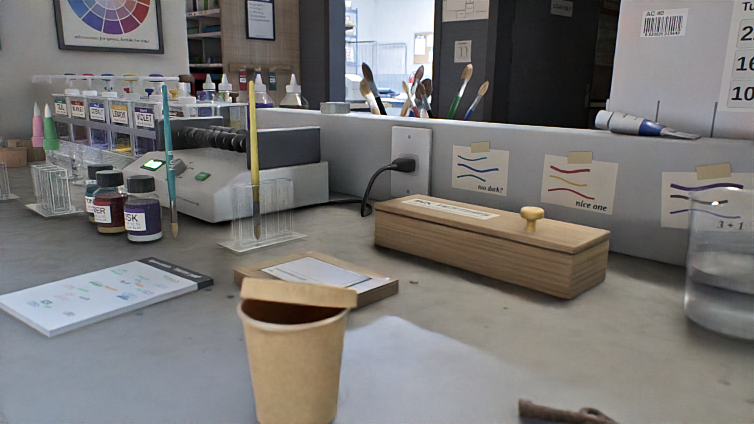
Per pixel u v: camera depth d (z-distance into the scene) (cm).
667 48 67.9
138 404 34.4
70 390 35.9
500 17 312.3
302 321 35.4
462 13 326.0
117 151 141.0
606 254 55.7
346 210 85.8
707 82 65.6
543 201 71.3
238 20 389.7
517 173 73.3
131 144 130.2
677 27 66.8
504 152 74.1
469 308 49.4
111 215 70.0
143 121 125.2
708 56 65.1
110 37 183.3
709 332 45.3
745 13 62.1
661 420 33.4
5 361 39.5
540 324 46.3
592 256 53.4
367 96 113.0
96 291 50.5
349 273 53.7
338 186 98.6
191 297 51.1
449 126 79.8
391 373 38.3
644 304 50.8
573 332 44.9
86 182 105.9
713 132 65.9
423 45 920.6
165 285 52.1
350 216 82.1
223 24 382.3
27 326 45.0
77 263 60.1
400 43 944.3
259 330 29.9
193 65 417.5
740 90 63.4
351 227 76.0
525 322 46.6
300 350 29.9
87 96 146.3
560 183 69.3
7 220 77.6
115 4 182.8
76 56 177.9
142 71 192.9
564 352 41.6
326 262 57.1
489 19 313.7
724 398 35.9
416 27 927.3
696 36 65.7
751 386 37.4
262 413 31.9
